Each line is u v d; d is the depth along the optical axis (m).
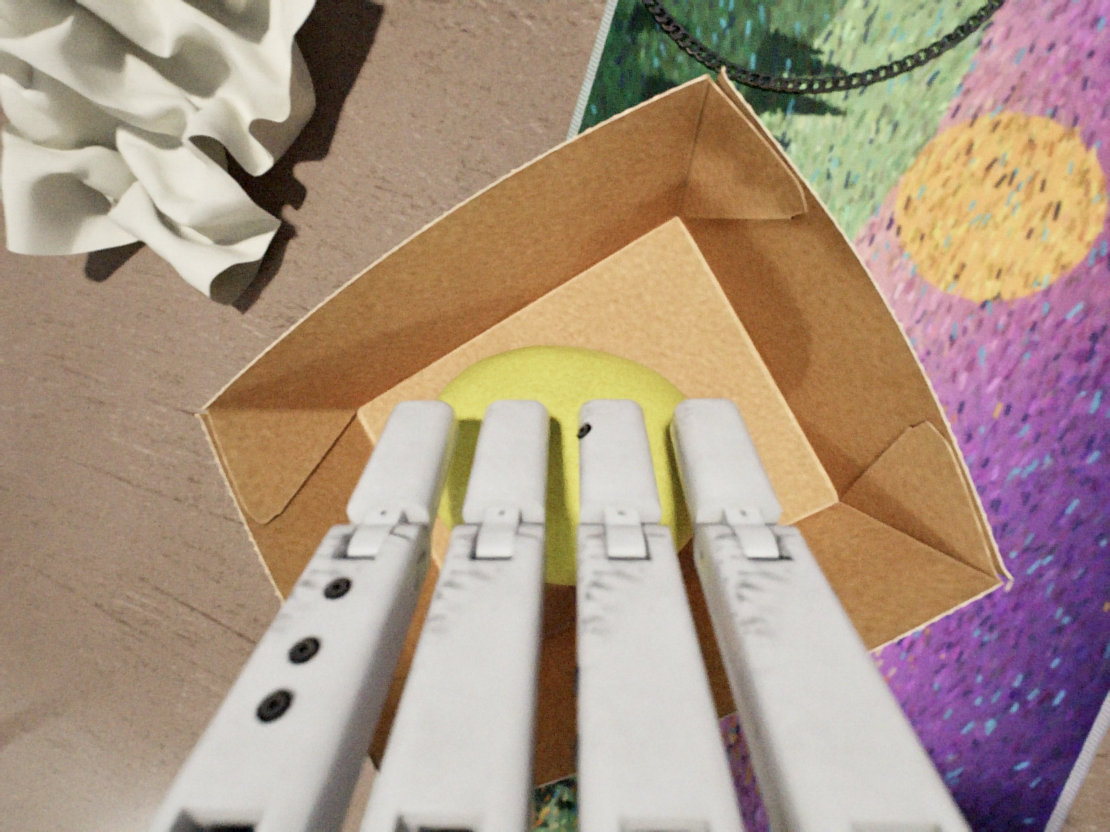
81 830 0.257
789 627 0.060
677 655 0.057
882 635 0.123
